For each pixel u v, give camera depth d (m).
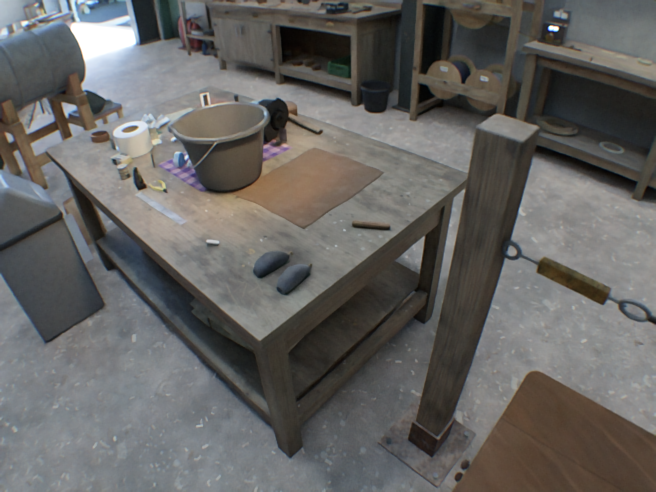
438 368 1.254
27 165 3.063
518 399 0.942
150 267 2.108
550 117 3.397
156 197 1.544
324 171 1.641
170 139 1.945
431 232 1.742
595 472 0.785
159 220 1.426
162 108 2.287
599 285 0.812
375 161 1.694
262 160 1.578
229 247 1.298
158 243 1.326
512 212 0.886
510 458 0.833
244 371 1.617
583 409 0.905
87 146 1.952
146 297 2.011
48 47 2.931
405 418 1.670
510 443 0.860
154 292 1.967
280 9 4.267
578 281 0.834
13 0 11.726
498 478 0.802
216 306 1.121
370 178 1.589
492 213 0.869
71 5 10.906
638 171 2.764
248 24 4.752
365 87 3.989
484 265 0.949
